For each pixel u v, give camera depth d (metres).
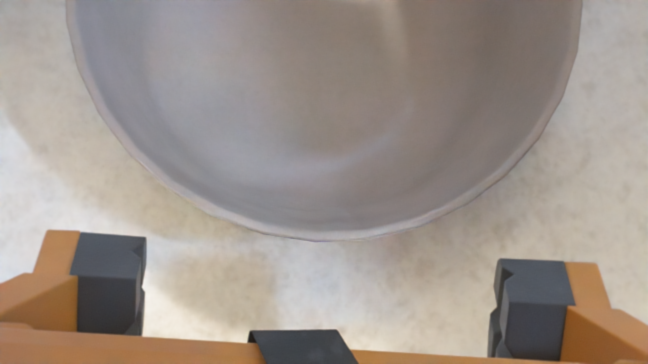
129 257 0.257
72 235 0.263
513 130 0.348
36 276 0.249
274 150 0.378
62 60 0.389
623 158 0.392
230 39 0.384
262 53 0.384
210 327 0.376
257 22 0.386
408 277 0.382
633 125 0.395
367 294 0.380
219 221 0.382
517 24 0.365
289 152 0.378
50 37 0.391
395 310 0.380
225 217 0.331
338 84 0.383
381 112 0.382
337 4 0.388
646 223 0.389
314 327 0.378
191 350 0.215
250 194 0.366
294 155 0.378
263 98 0.381
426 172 0.368
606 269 0.385
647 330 0.246
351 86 0.383
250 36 0.385
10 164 0.382
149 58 0.373
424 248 0.384
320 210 0.363
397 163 0.376
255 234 0.382
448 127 0.376
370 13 0.388
